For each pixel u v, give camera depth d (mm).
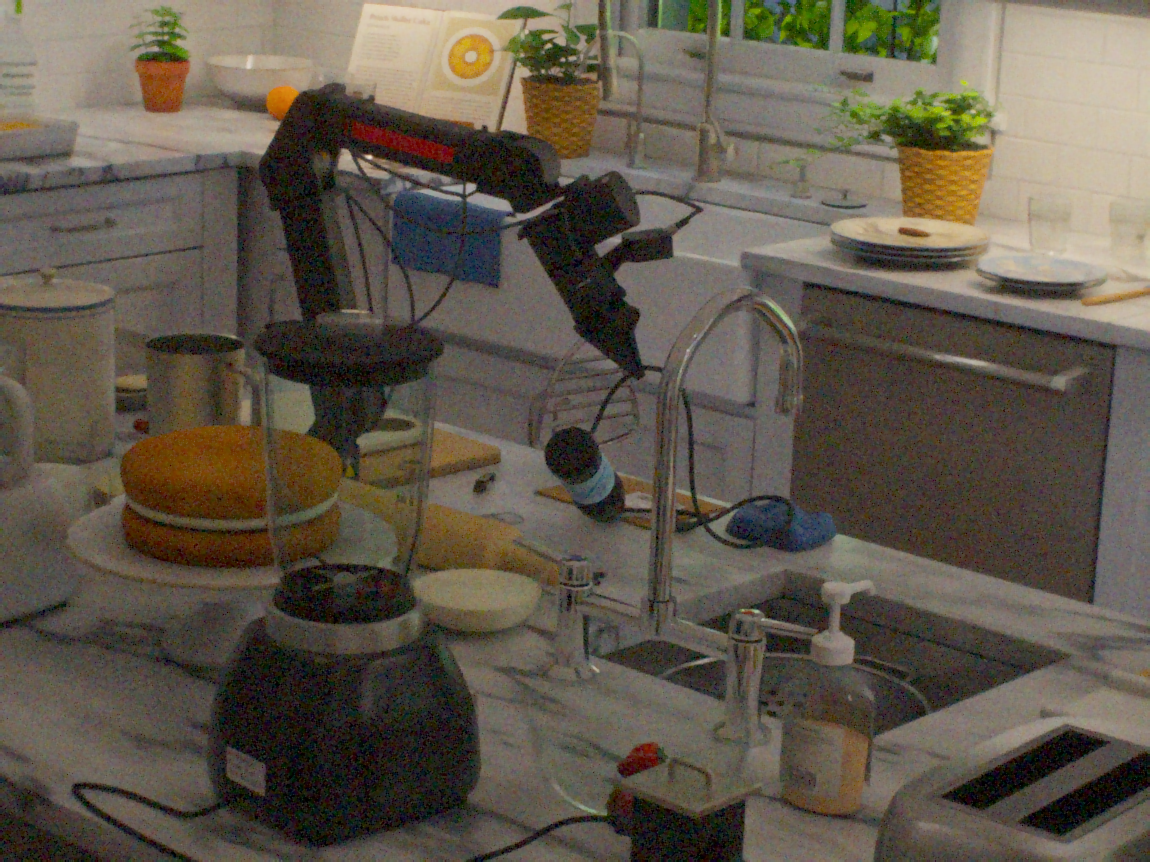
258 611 2436
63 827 2096
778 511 2836
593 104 5364
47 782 2130
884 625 2684
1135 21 4633
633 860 1919
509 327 4911
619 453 4805
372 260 5157
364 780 2020
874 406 4379
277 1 6137
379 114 2750
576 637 2391
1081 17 4704
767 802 2147
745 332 4538
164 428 2943
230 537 2329
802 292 4443
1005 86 4834
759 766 2222
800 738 2114
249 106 5878
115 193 5133
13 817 2884
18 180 4939
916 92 4754
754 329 4546
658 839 1899
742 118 5248
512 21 5460
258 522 2331
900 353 4239
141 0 5866
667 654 2649
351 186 5119
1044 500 4182
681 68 5338
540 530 2856
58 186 5056
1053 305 4130
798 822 2110
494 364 4975
